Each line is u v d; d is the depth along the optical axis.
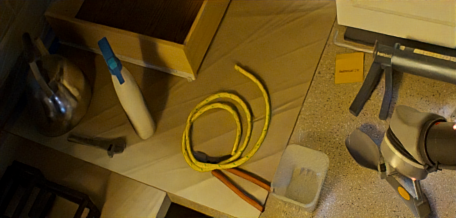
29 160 2.025
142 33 2.144
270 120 1.869
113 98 2.059
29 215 1.816
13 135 2.092
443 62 1.747
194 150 1.886
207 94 1.971
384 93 1.790
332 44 1.944
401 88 1.811
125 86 1.844
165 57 1.999
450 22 1.781
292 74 1.926
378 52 1.836
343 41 1.939
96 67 2.142
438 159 1.088
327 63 1.916
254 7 2.091
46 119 2.004
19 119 2.120
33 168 1.834
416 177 1.164
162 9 2.173
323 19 1.996
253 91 1.933
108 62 1.743
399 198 1.658
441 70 1.748
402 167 1.158
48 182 1.853
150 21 2.161
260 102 1.907
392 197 1.664
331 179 1.732
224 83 1.975
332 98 1.853
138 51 2.047
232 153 1.835
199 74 2.016
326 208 1.696
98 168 1.942
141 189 1.867
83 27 2.102
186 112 1.958
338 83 1.872
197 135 1.908
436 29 1.802
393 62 1.805
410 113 1.177
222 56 2.027
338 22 1.948
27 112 2.125
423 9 1.796
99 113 2.044
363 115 1.801
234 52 2.023
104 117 2.031
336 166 1.747
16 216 1.775
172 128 1.943
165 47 1.962
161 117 1.973
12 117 2.132
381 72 1.853
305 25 2.002
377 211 1.656
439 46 1.830
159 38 2.113
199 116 1.939
